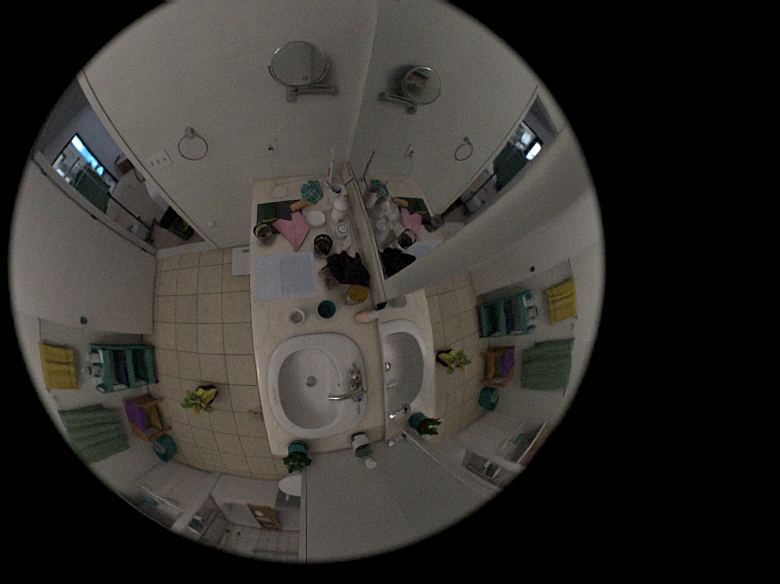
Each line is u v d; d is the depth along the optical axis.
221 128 0.599
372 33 0.205
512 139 0.083
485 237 0.202
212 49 0.227
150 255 1.586
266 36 0.233
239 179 0.944
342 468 0.372
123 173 2.436
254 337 0.690
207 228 1.374
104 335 0.856
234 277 1.659
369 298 0.747
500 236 0.167
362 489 0.231
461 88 0.118
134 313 1.202
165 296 1.574
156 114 0.391
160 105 0.361
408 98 0.270
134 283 1.276
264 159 0.837
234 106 0.510
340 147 0.807
